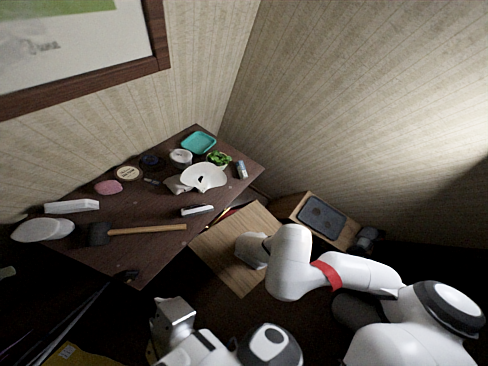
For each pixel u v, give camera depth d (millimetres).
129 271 442
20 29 182
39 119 274
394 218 912
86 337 907
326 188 980
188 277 1161
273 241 480
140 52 294
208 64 464
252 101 693
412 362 253
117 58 275
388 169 658
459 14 300
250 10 415
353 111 533
